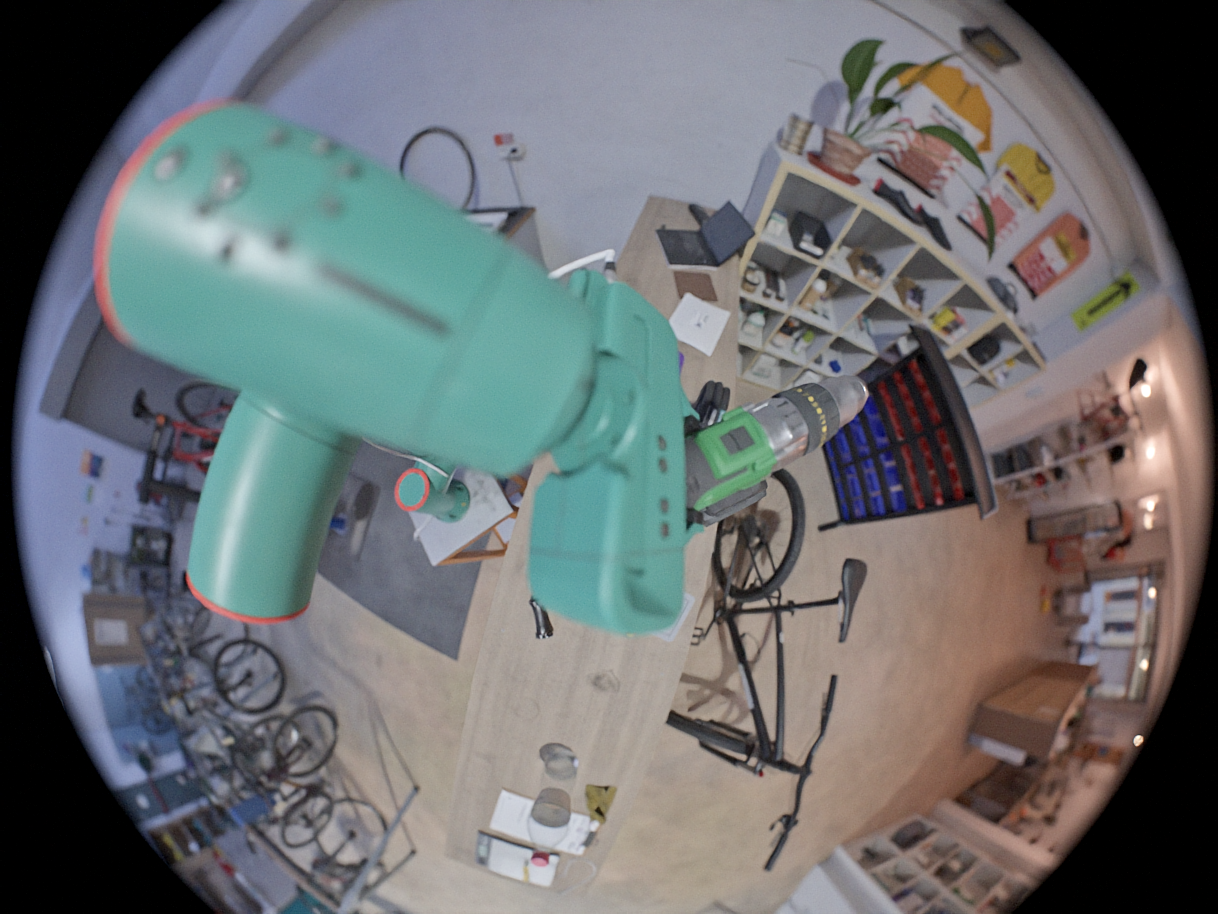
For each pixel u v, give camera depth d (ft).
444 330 0.166
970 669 3.737
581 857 1.188
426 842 2.559
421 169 3.608
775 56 1.133
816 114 1.712
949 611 4.541
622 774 1.583
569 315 0.241
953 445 2.646
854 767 3.400
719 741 2.509
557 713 1.769
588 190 4.164
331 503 0.362
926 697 3.771
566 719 1.754
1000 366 2.463
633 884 2.459
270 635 4.034
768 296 4.137
